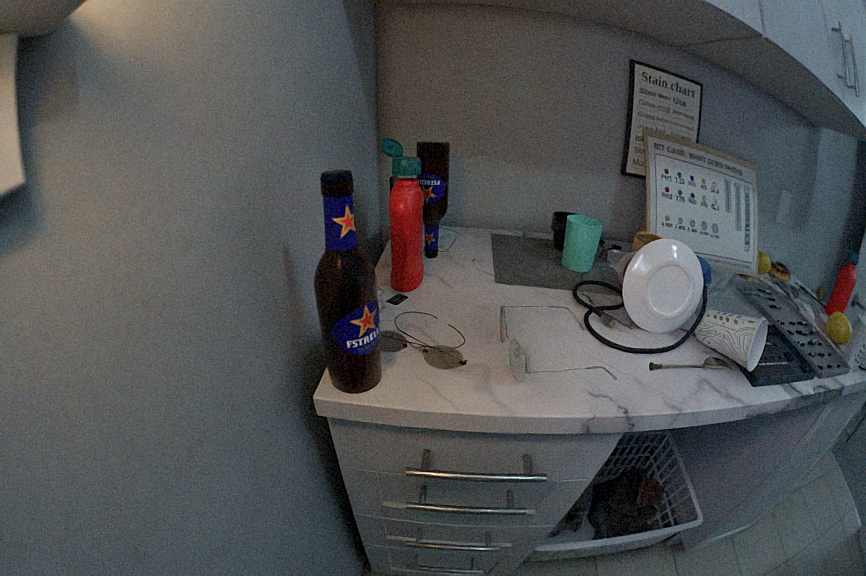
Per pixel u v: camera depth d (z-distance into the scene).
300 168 0.374
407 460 0.427
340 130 0.492
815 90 0.229
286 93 0.309
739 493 0.522
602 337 0.424
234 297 0.270
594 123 0.654
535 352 0.416
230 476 0.258
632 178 0.699
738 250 0.608
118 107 0.123
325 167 0.451
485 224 0.831
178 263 0.199
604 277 0.598
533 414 0.328
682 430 0.891
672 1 0.287
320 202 0.448
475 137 0.726
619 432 0.354
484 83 0.656
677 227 0.635
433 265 0.644
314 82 0.371
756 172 0.558
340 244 0.288
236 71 0.219
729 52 0.363
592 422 0.322
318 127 0.408
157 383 0.181
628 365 0.381
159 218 0.176
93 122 0.110
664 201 0.632
